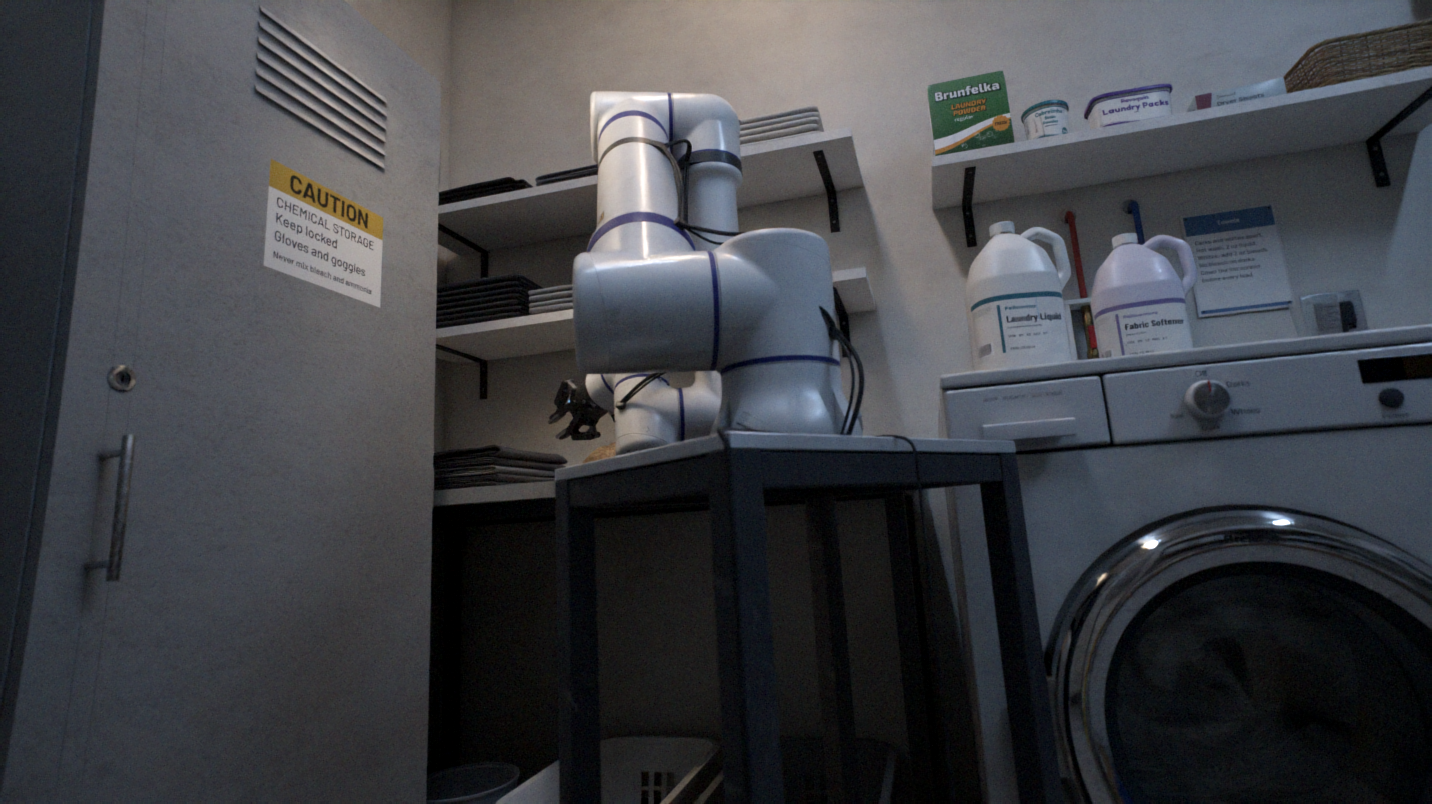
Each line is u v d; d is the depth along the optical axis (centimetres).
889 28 213.1
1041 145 168.7
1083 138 166.6
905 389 194.1
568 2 244.7
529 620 210.3
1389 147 174.8
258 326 111.6
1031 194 193.8
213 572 100.7
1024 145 169.8
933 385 192.4
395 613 132.8
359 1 212.5
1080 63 196.9
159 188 99.4
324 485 120.4
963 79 184.4
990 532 93.6
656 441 120.8
